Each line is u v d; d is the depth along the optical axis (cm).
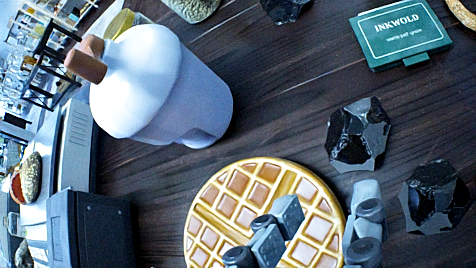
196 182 33.2
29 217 41.7
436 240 16.5
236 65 35.6
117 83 21.0
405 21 22.1
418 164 19.9
